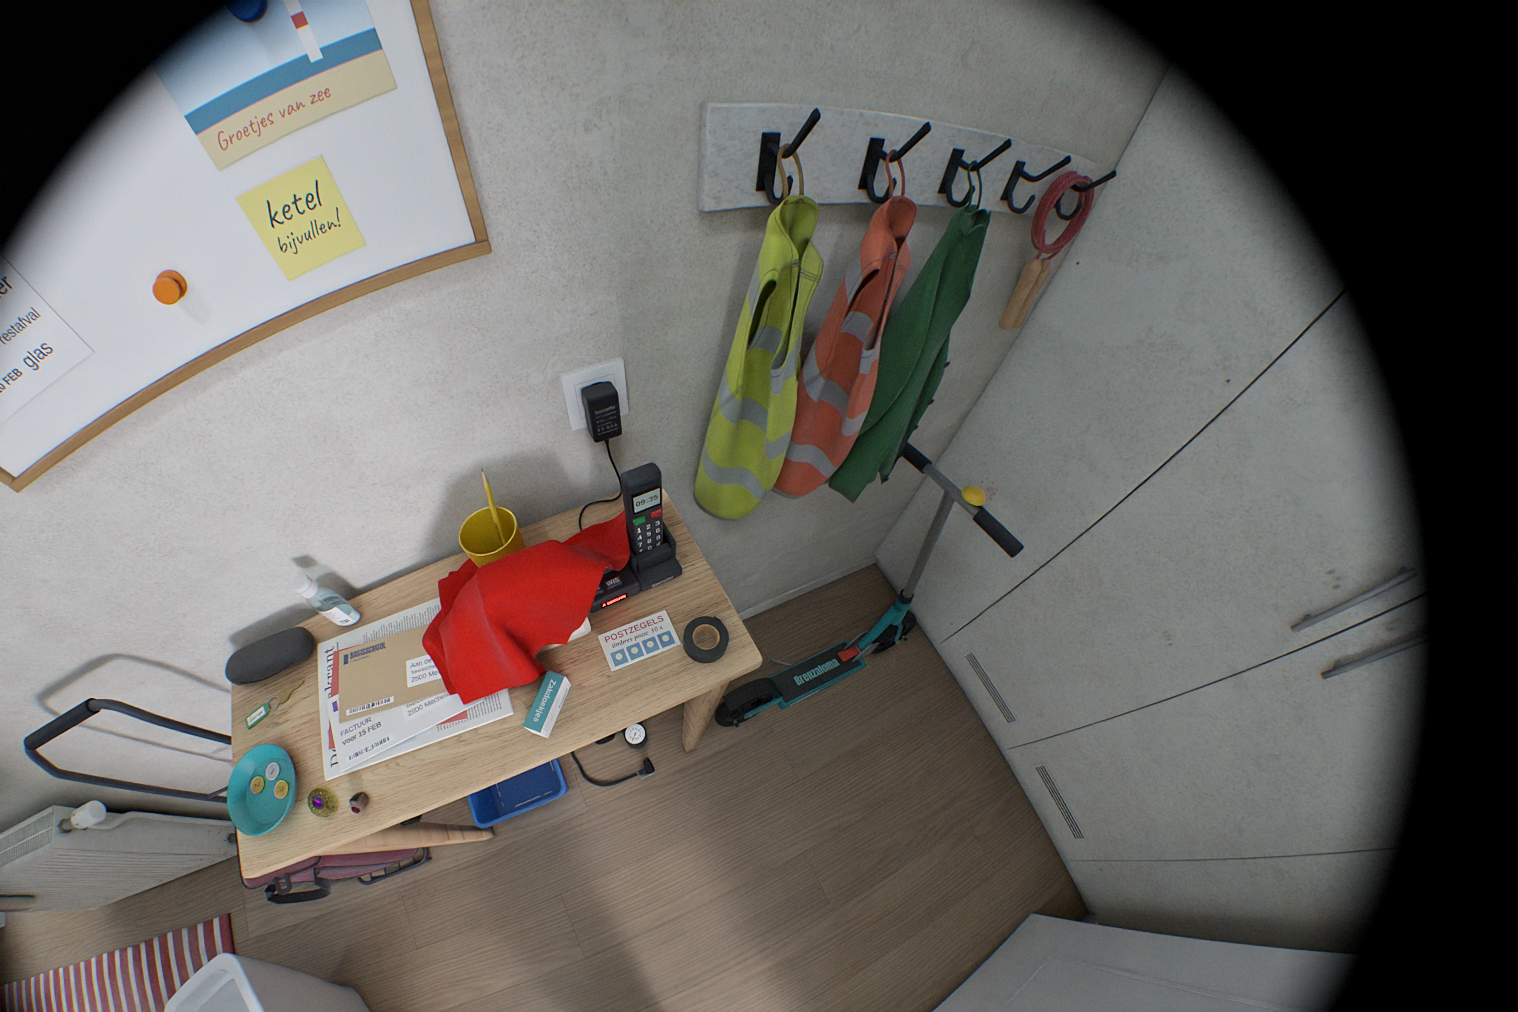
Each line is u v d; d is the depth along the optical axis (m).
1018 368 0.775
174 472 0.343
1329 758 0.404
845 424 0.605
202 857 0.937
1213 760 0.620
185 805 0.903
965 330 0.680
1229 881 0.601
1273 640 0.475
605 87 0.252
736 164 0.330
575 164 0.300
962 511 1.093
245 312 0.271
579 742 0.525
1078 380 0.667
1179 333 0.464
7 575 0.286
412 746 0.515
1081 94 0.310
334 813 0.482
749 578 1.254
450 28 0.180
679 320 0.487
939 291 0.478
